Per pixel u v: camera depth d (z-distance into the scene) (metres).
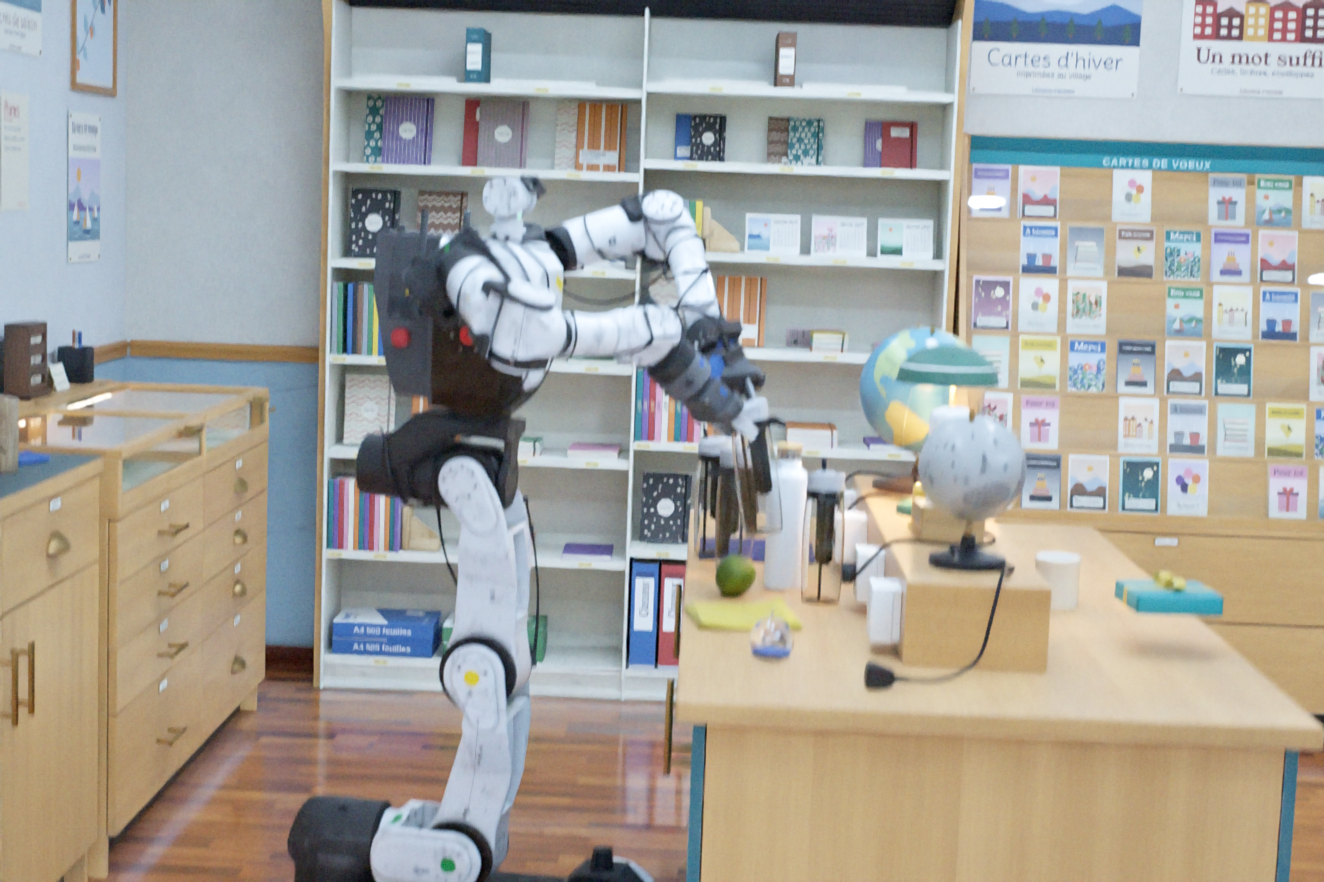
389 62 6.319
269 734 5.721
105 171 6.181
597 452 6.179
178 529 4.750
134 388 5.828
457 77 6.319
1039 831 2.959
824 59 6.285
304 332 6.440
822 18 6.241
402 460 3.757
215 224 6.408
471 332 3.341
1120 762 2.945
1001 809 2.957
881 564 3.556
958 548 3.319
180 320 6.446
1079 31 6.267
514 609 3.763
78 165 5.896
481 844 3.808
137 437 4.612
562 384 6.421
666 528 6.306
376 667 6.265
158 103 6.369
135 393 5.849
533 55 6.305
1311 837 5.126
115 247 6.316
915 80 6.285
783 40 6.023
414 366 3.698
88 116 5.972
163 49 6.349
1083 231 6.232
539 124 6.330
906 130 6.269
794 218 6.181
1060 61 6.279
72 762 4.245
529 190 3.698
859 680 3.080
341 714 5.966
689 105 6.309
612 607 6.499
